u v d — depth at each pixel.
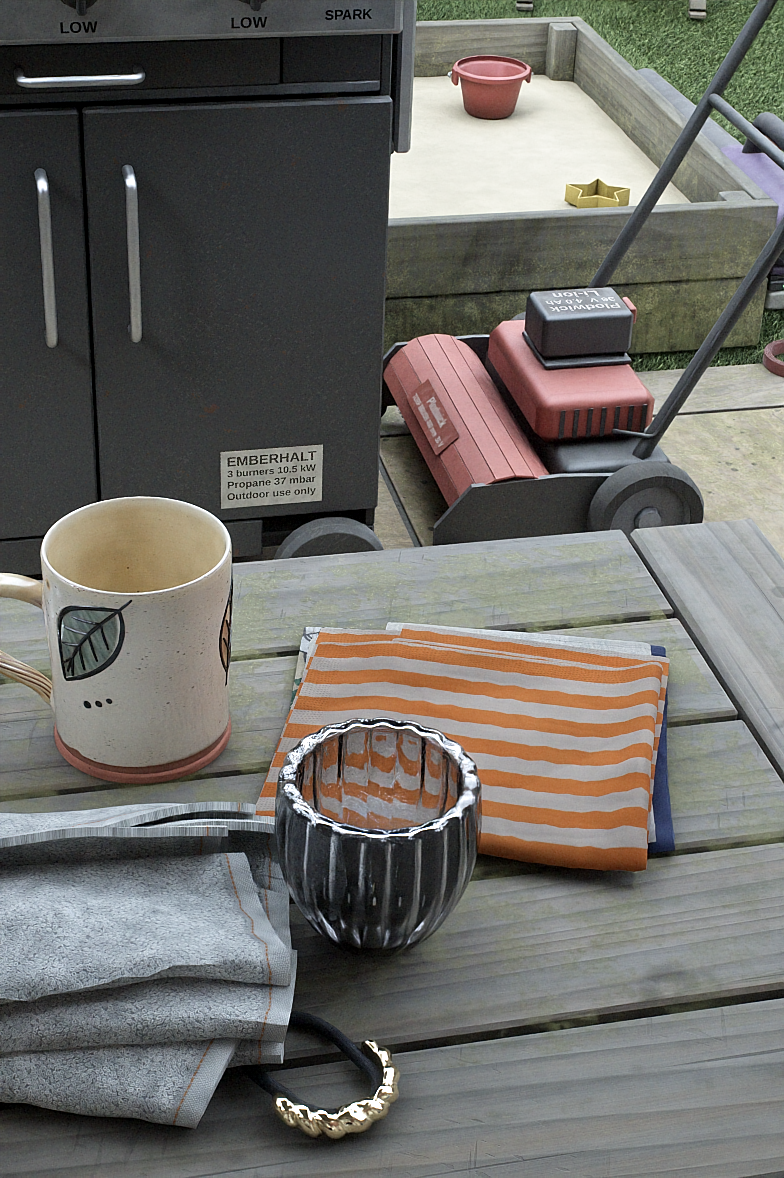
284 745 0.944
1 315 2.111
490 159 3.402
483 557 1.112
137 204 2.043
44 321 2.126
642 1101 0.768
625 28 4.638
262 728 0.967
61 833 0.795
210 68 2.028
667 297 3.035
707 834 0.910
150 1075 0.744
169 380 2.197
